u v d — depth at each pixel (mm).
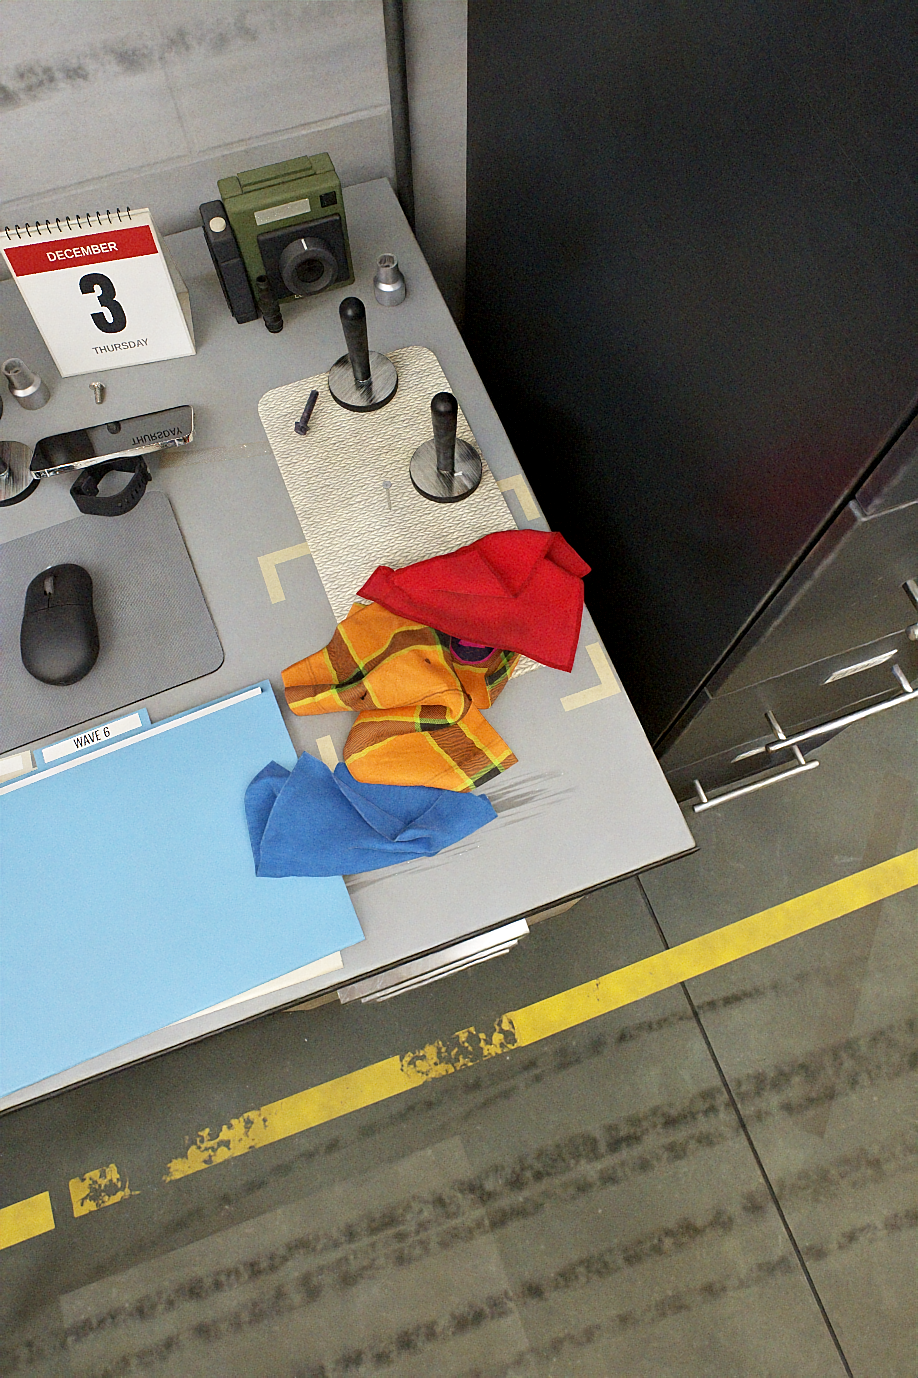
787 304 486
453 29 819
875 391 441
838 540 518
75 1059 603
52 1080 610
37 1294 1194
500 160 838
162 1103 1280
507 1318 1184
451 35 823
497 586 721
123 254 748
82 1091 1285
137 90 769
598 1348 1172
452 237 1045
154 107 787
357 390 802
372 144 898
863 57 376
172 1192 1239
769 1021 1319
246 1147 1259
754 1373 1161
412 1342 1175
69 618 691
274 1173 1247
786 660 747
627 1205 1232
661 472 722
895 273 401
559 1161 1252
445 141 924
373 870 661
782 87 431
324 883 646
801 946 1357
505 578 739
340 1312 1187
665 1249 1213
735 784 1449
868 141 390
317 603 741
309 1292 1195
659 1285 1198
